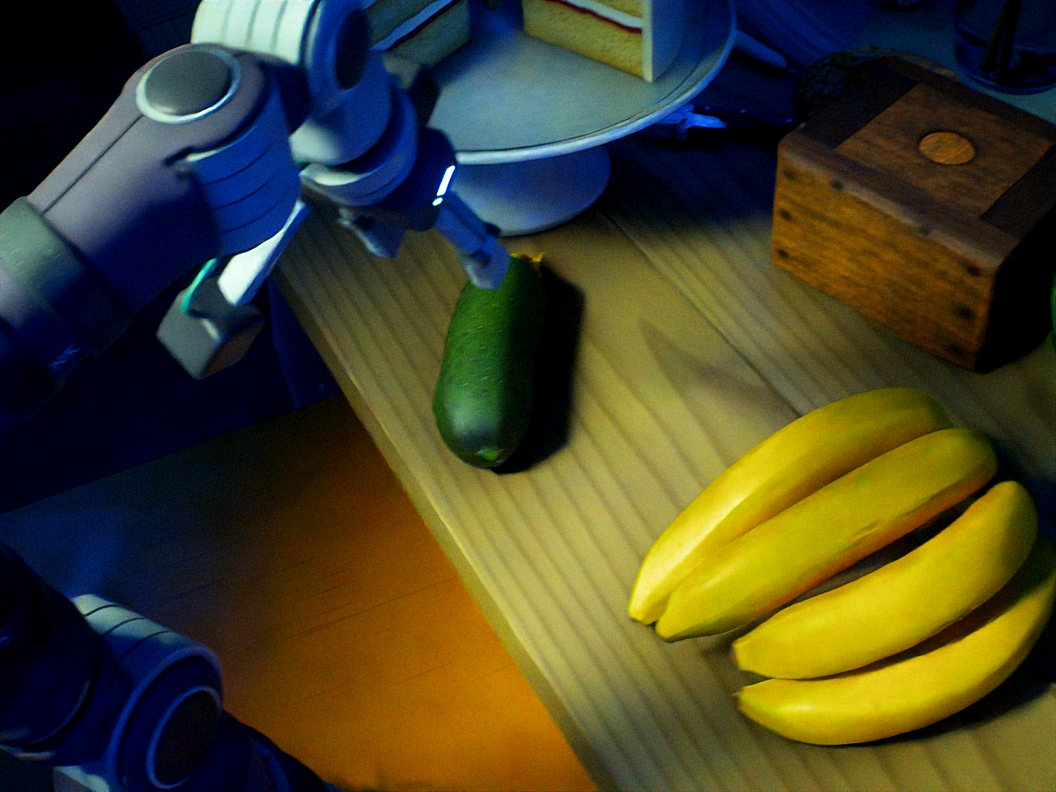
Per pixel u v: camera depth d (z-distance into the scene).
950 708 0.534
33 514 0.906
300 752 0.762
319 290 0.791
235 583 0.853
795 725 0.545
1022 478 0.649
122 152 0.337
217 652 0.816
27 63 2.487
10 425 0.350
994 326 0.682
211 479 0.918
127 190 0.335
